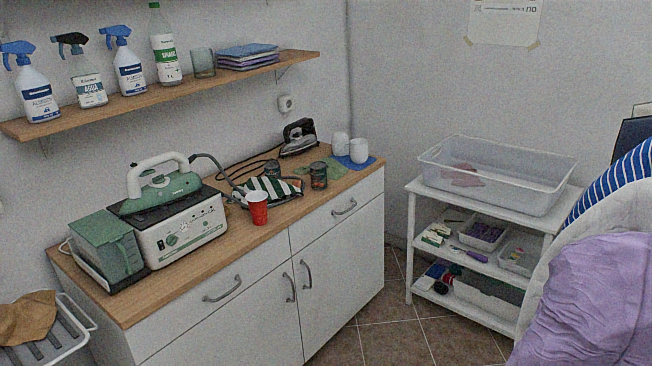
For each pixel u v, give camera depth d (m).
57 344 1.138
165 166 1.741
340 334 2.146
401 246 2.732
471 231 2.118
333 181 1.780
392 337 2.108
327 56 2.311
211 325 1.398
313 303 1.822
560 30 1.707
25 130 1.192
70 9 1.347
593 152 1.799
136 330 1.184
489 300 2.007
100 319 1.298
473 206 1.779
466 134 2.149
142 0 1.506
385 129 2.470
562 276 0.365
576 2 1.636
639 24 1.539
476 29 1.917
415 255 2.673
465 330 2.116
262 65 1.748
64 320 1.217
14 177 1.349
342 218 1.824
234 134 1.967
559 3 1.674
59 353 1.117
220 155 1.937
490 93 1.989
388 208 2.695
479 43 1.934
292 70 2.141
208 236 1.418
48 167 1.415
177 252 1.340
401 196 2.586
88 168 1.513
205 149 1.867
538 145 1.937
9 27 1.243
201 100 1.790
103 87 1.482
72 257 1.415
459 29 1.969
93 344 1.571
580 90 1.742
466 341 2.056
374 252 2.119
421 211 2.530
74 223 1.282
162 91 1.488
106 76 1.480
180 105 1.722
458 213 2.294
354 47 2.391
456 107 2.128
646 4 1.505
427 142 2.317
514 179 1.964
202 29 1.710
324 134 2.462
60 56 1.359
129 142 1.601
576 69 1.723
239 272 1.434
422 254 2.640
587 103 1.744
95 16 1.406
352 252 1.959
